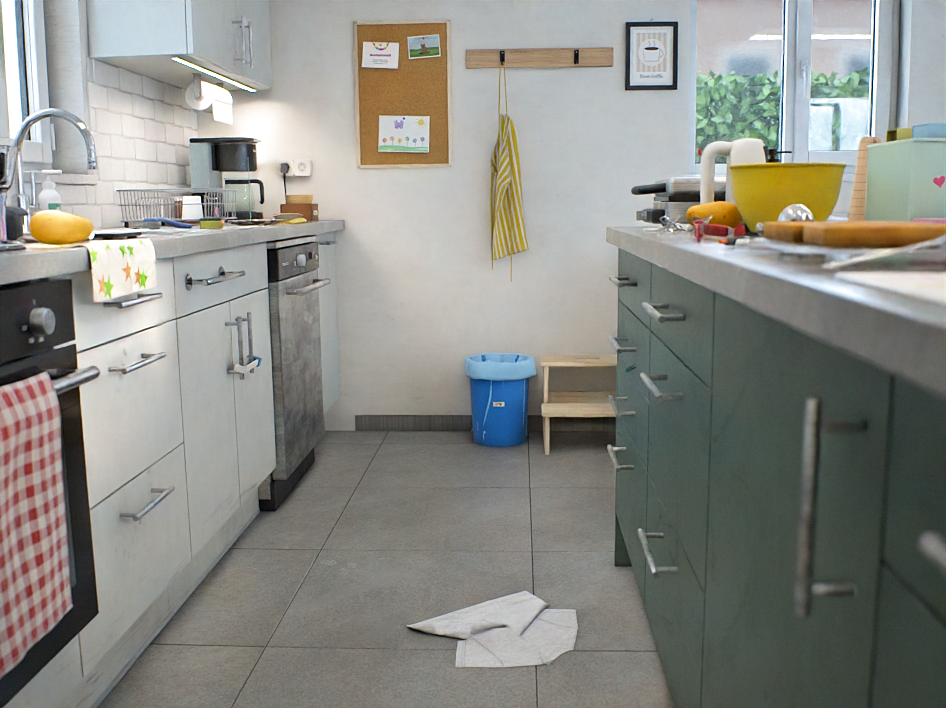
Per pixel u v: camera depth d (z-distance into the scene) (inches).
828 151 154.56
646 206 153.69
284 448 117.94
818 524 31.31
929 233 36.28
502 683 75.78
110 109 121.27
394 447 150.28
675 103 150.94
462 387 159.74
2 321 51.97
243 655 80.84
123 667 77.46
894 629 24.73
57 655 61.10
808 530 27.43
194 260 88.34
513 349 158.34
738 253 45.49
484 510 118.99
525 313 157.31
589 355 154.86
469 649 81.52
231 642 83.28
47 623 50.89
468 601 91.71
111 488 69.89
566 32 150.00
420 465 139.79
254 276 108.55
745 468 41.67
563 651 81.03
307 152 154.81
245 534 110.98
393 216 155.80
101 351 68.36
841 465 29.05
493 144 153.26
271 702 73.04
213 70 129.48
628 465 83.01
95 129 116.93
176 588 89.99
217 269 95.15
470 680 76.32
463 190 154.63
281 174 153.83
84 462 61.96
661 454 66.75
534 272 156.19
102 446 68.42
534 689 74.76
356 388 160.60
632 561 84.14
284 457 118.11
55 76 113.84
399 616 88.48
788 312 30.74
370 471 136.91
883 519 25.71
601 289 156.12
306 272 130.81
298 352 125.12
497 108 152.34
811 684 31.90
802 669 32.96
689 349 55.55
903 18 150.26
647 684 75.24
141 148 131.58
